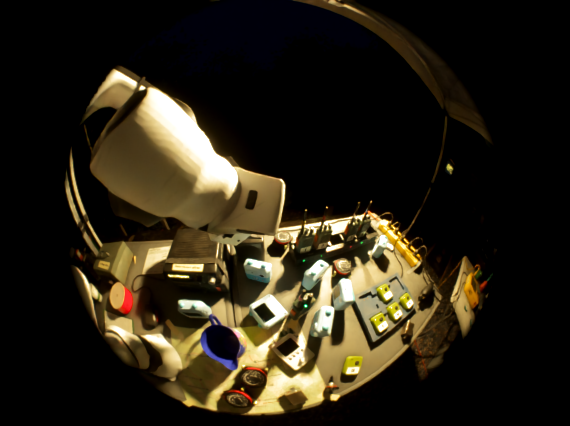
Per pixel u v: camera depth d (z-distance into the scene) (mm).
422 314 238
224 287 361
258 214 140
